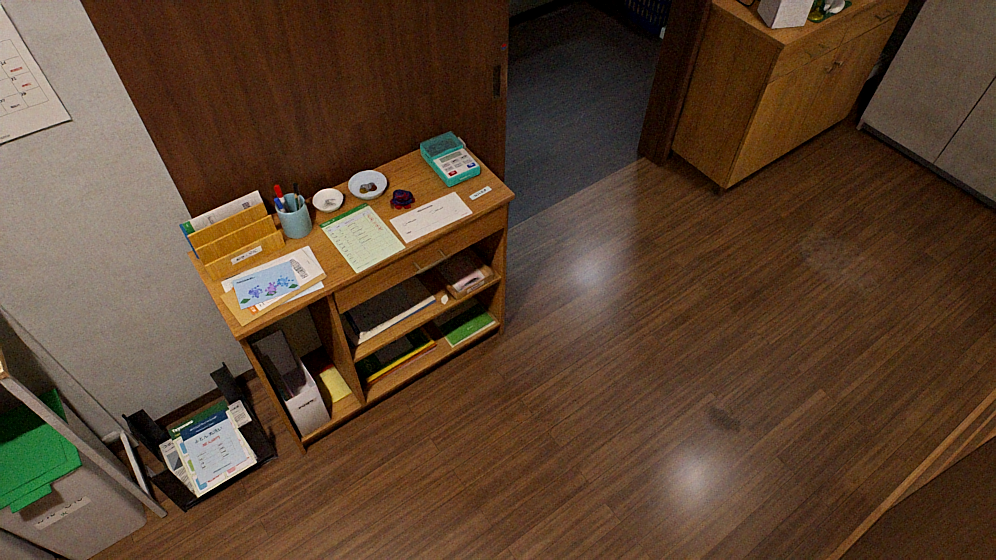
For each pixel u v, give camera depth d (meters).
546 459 2.176
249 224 1.673
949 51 2.765
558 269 2.684
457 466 2.155
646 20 3.781
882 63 3.273
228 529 2.015
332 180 1.898
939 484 1.687
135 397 2.048
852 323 2.546
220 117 1.553
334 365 2.285
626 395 2.330
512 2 3.676
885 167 3.115
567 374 2.379
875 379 2.392
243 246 1.703
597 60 3.617
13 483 1.603
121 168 1.532
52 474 1.625
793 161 3.128
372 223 1.797
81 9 1.273
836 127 3.295
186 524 2.022
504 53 1.985
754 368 2.411
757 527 2.052
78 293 1.681
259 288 1.646
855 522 2.068
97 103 1.405
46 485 1.610
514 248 2.750
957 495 1.360
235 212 1.700
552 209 2.897
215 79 1.485
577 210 2.896
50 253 1.563
